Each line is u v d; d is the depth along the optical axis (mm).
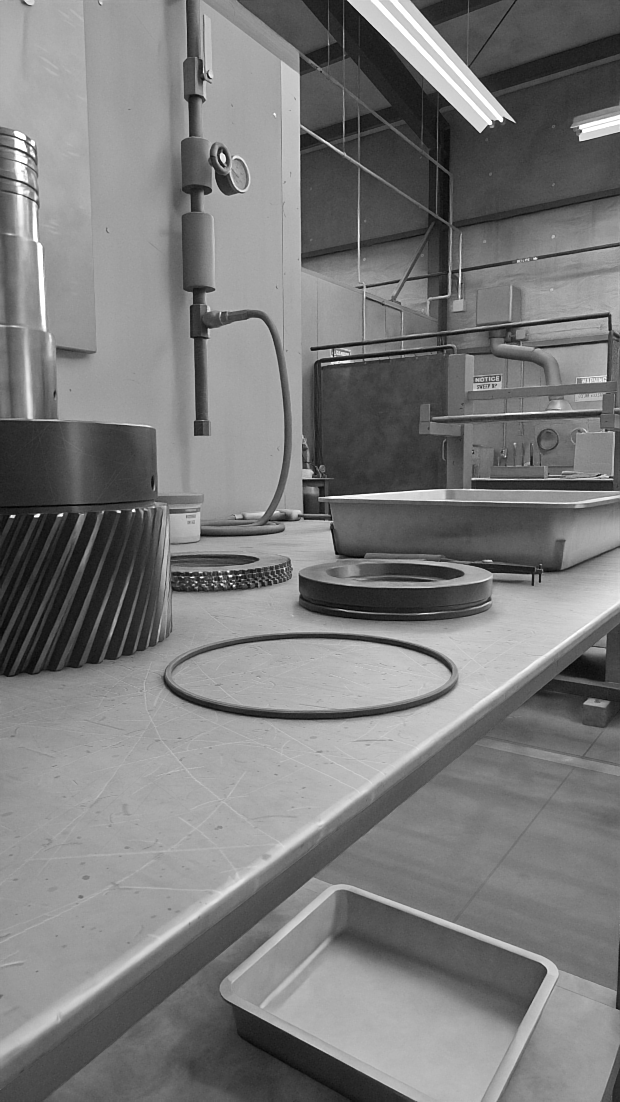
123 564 382
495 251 8004
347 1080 894
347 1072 891
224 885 173
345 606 481
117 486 379
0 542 339
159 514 410
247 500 1352
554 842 1868
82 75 980
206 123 1205
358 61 6627
